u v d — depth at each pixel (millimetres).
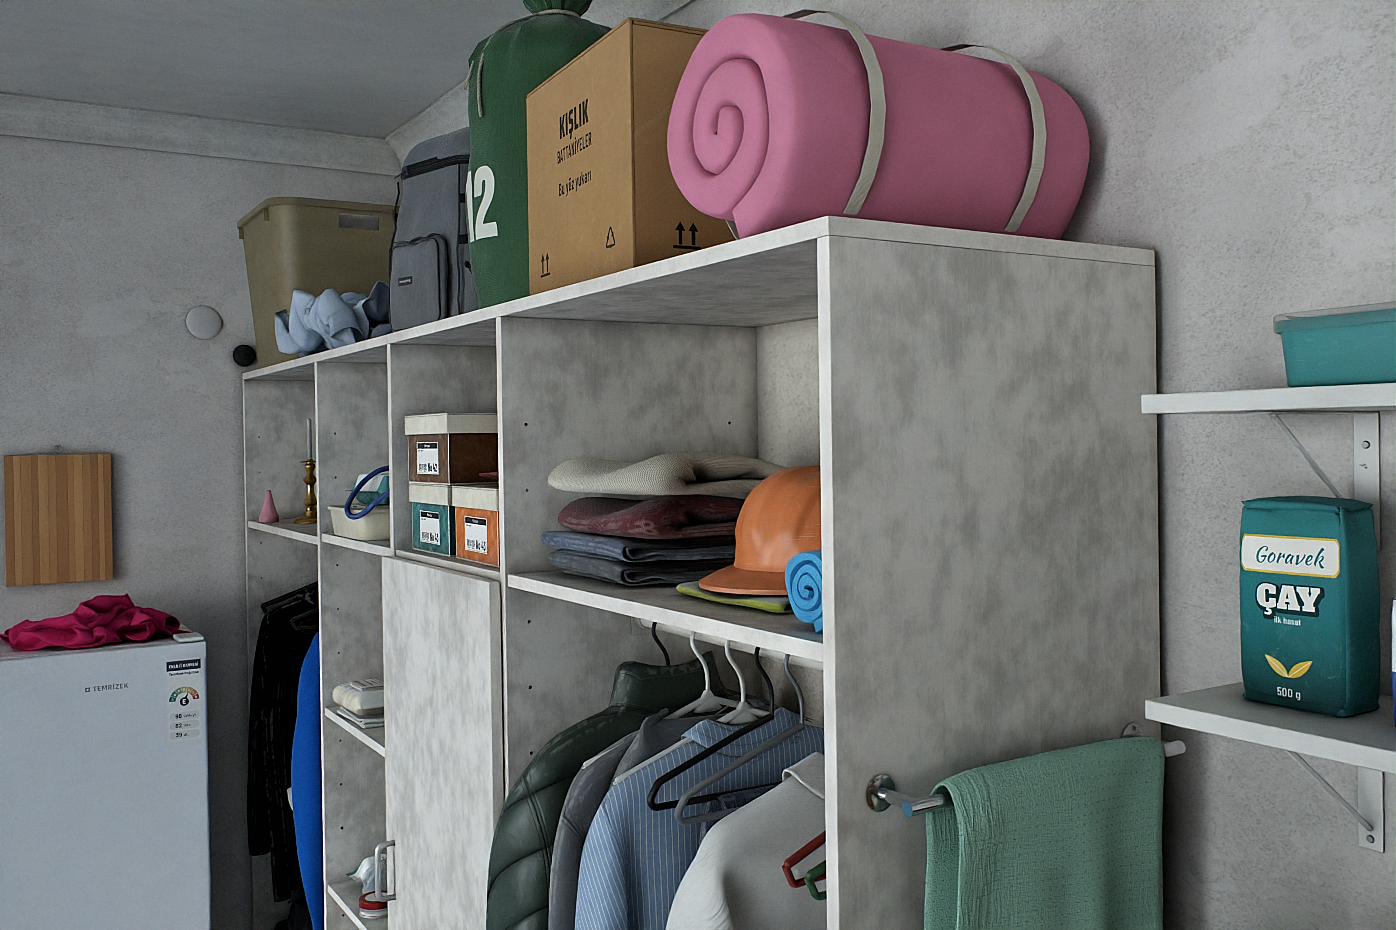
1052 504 1242
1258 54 1239
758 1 1998
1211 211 1288
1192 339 1311
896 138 1216
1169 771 1345
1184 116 1314
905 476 1138
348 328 2601
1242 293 1259
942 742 1162
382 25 2513
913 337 1143
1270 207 1231
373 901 2447
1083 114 1431
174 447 3219
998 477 1202
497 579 1780
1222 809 1289
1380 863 1147
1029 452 1225
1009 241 1211
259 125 3255
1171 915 1346
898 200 1250
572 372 1804
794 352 1890
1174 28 1323
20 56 2675
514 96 1937
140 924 2799
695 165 1312
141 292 3177
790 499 1381
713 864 1298
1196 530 1310
